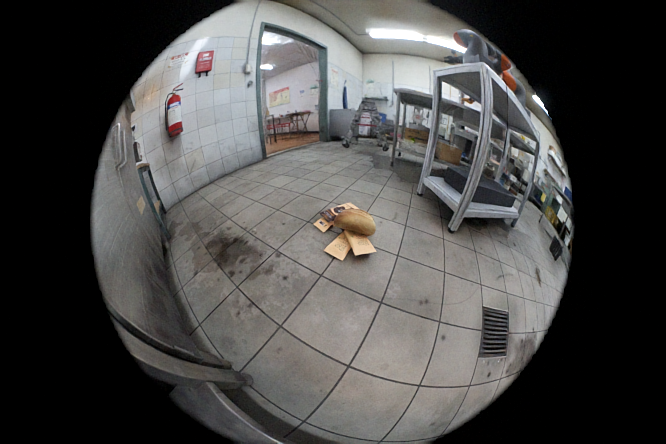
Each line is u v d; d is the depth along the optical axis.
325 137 2.703
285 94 4.267
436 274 0.427
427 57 1.552
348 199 0.827
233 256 0.494
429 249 0.523
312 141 2.830
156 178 0.621
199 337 0.225
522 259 0.359
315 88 3.721
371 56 2.306
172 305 0.169
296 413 0.120
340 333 0.308
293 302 0.375
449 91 1.960
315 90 3.771
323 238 0.584
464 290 0.353
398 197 0.861
